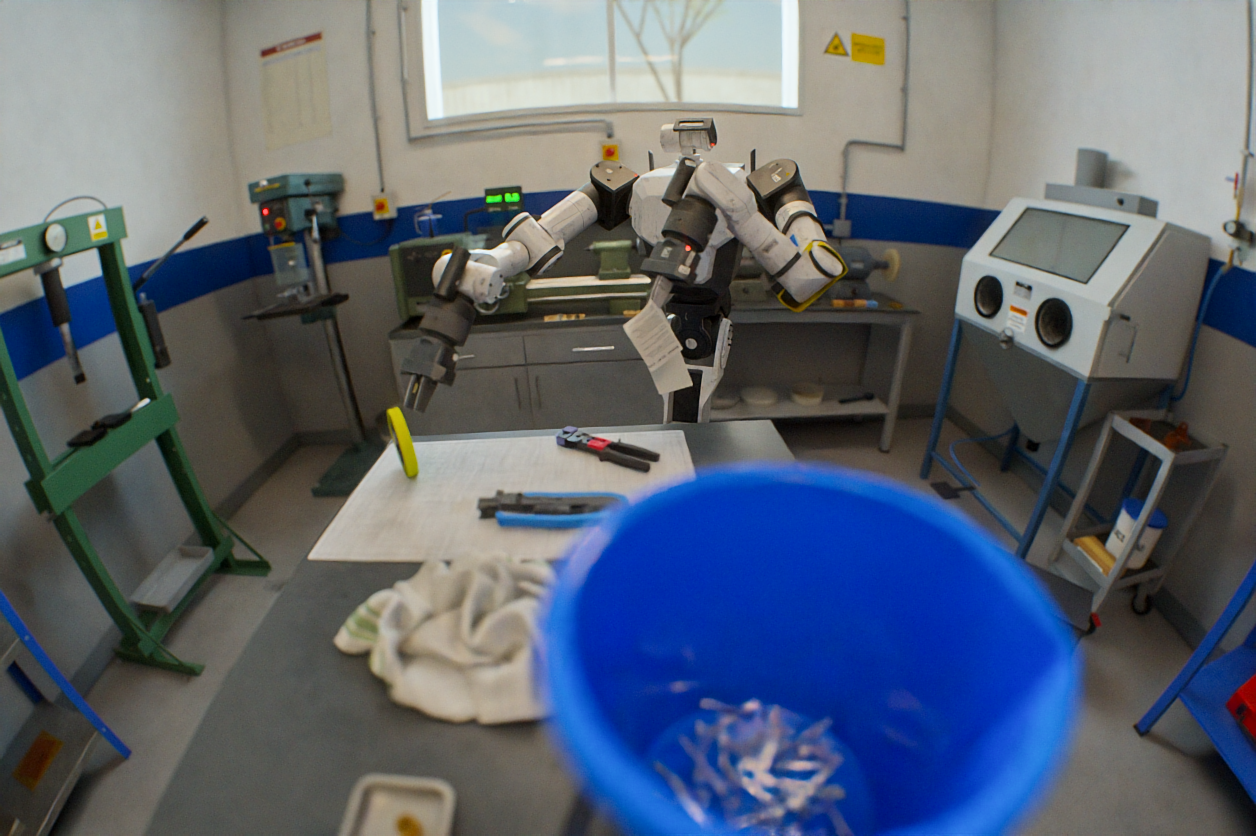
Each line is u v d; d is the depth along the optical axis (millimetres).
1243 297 998
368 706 448
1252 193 865
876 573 341
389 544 685
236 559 1791
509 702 444
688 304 1243
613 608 312
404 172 2185
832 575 365
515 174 2244
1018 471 2332
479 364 2142
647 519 321
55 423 1123
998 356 1806
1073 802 898
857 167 2299
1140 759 931
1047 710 166
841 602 368
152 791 887
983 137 2209
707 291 1203
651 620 358
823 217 2420
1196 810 719
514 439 974
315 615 556
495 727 439
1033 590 227
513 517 712
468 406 2230
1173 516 1370
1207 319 1169
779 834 330
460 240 2054
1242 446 1057
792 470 350
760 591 389
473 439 984
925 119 2175
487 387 2195
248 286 2295
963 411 2821
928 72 2054
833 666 392
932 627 304
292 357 2571
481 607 542
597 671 293
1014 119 1992
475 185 2252
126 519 1461
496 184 2259
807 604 385
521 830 349
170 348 1743
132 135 1311
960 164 2285
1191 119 1020
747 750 375
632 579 326
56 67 814
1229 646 1035
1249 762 622
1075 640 1184
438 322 822
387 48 1884
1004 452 2445
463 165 2200
